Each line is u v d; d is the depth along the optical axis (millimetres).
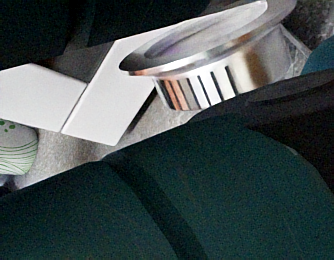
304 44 255
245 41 180
